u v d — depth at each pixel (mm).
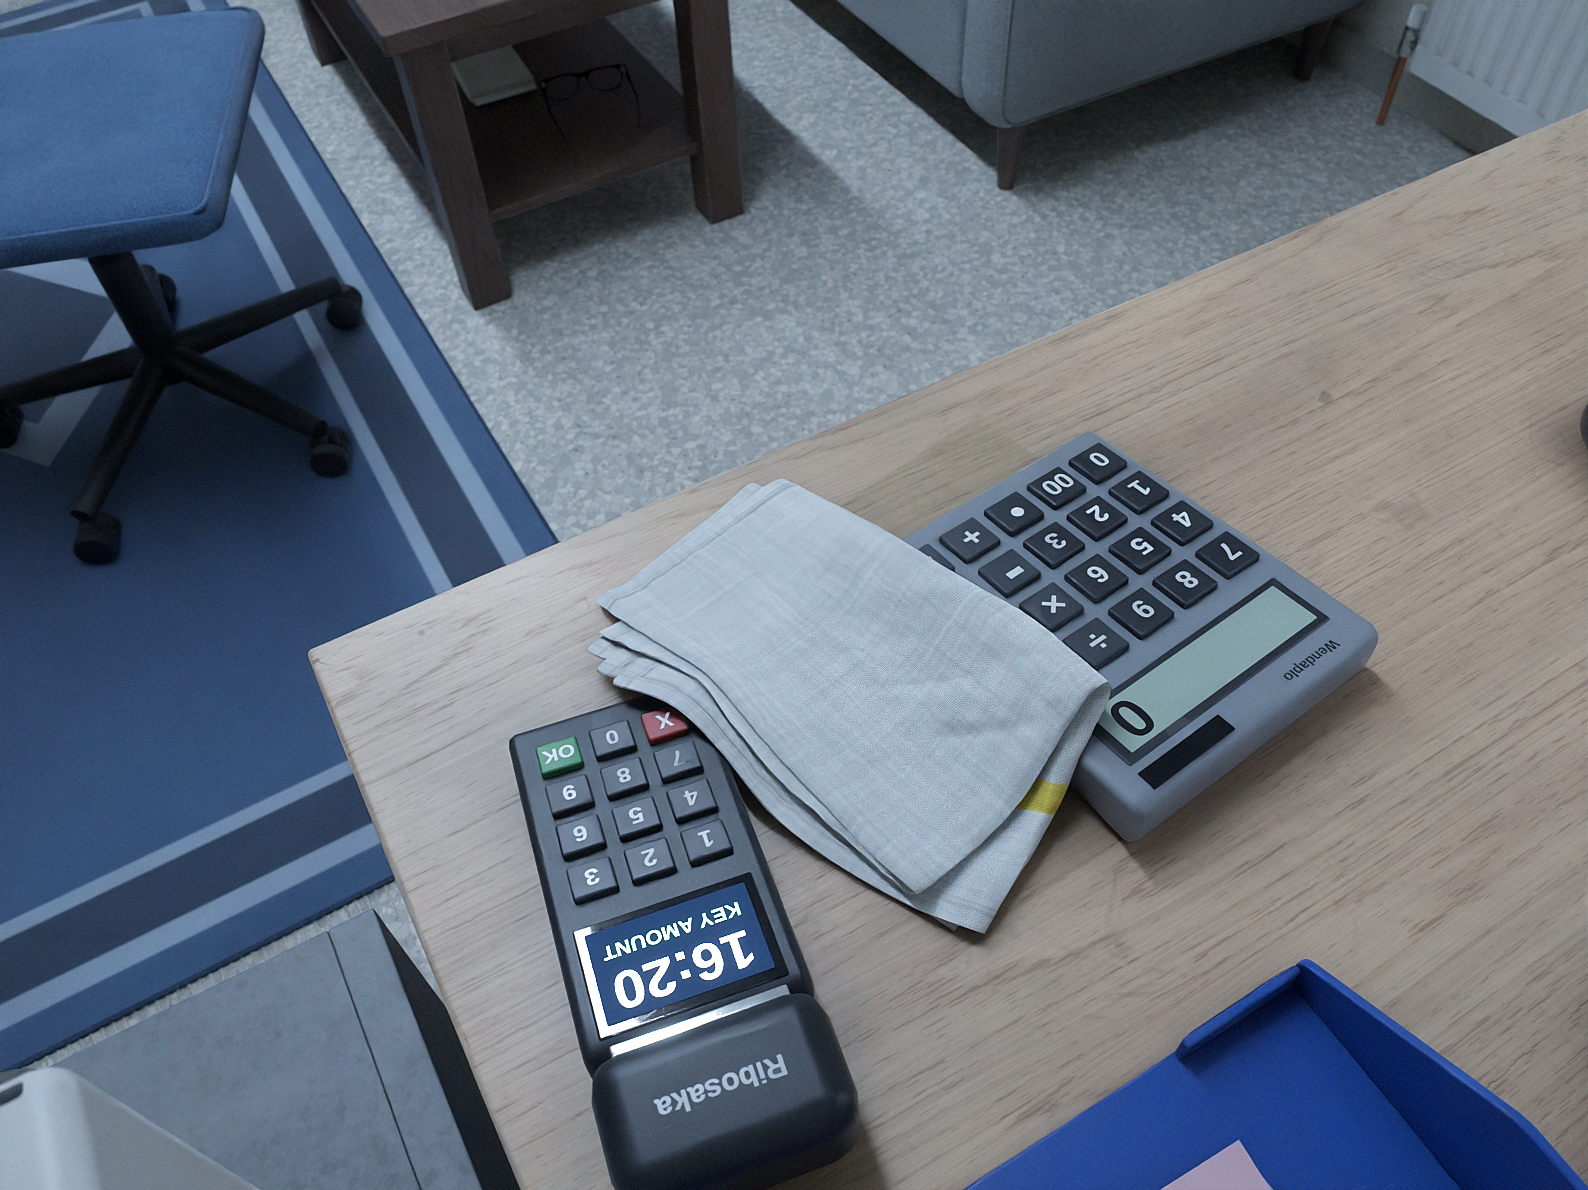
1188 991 456
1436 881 479
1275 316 688
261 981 498
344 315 1810
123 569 1558
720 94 1816
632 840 470
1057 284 1866
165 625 1501
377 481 1641
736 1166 379
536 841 473
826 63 2279
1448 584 569
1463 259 717
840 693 531
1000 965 464
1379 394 648
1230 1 1891
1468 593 566
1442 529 590
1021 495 587
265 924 1258
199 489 1641
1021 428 638
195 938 1250
